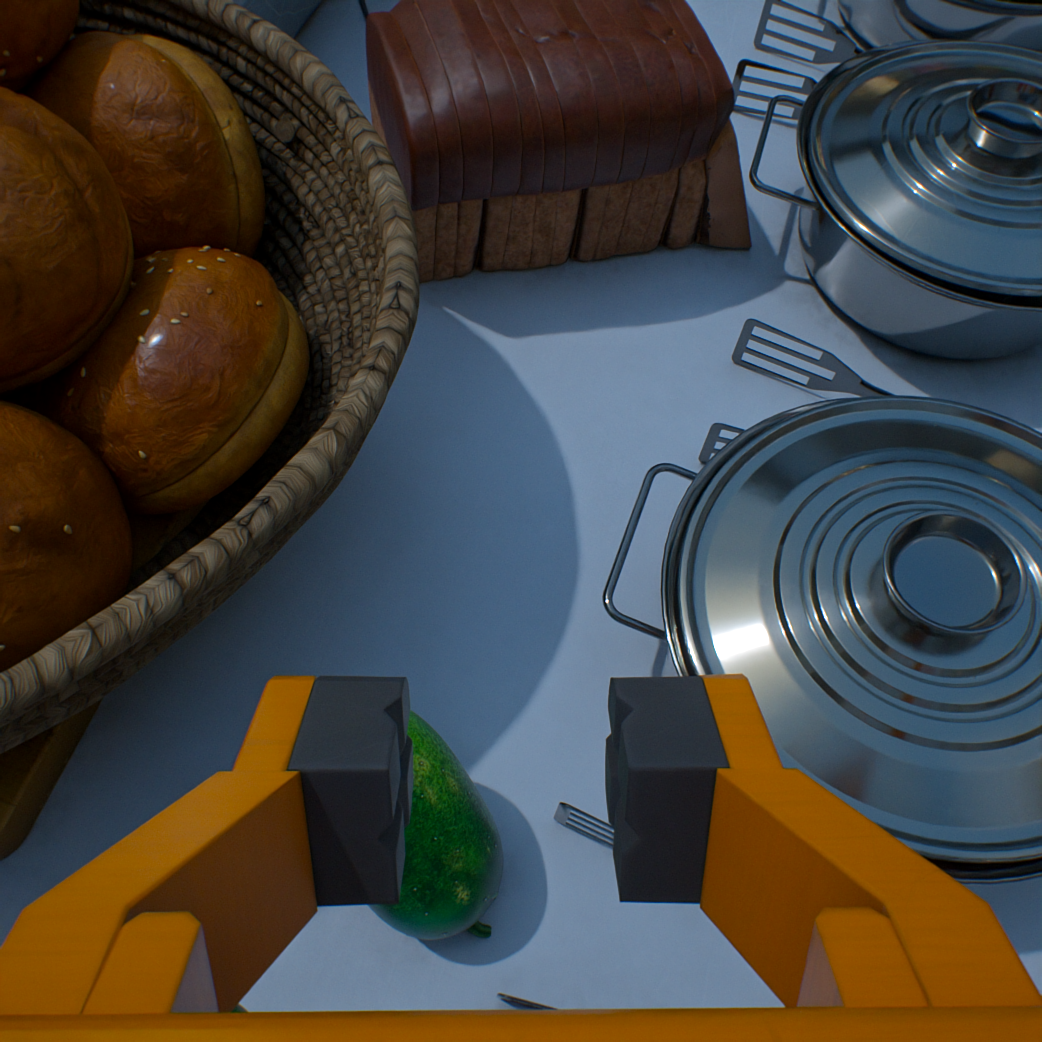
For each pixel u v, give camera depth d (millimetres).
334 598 394
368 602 394
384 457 429
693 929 339
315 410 373
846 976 65
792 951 82
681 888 93
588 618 395
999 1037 53
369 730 91
